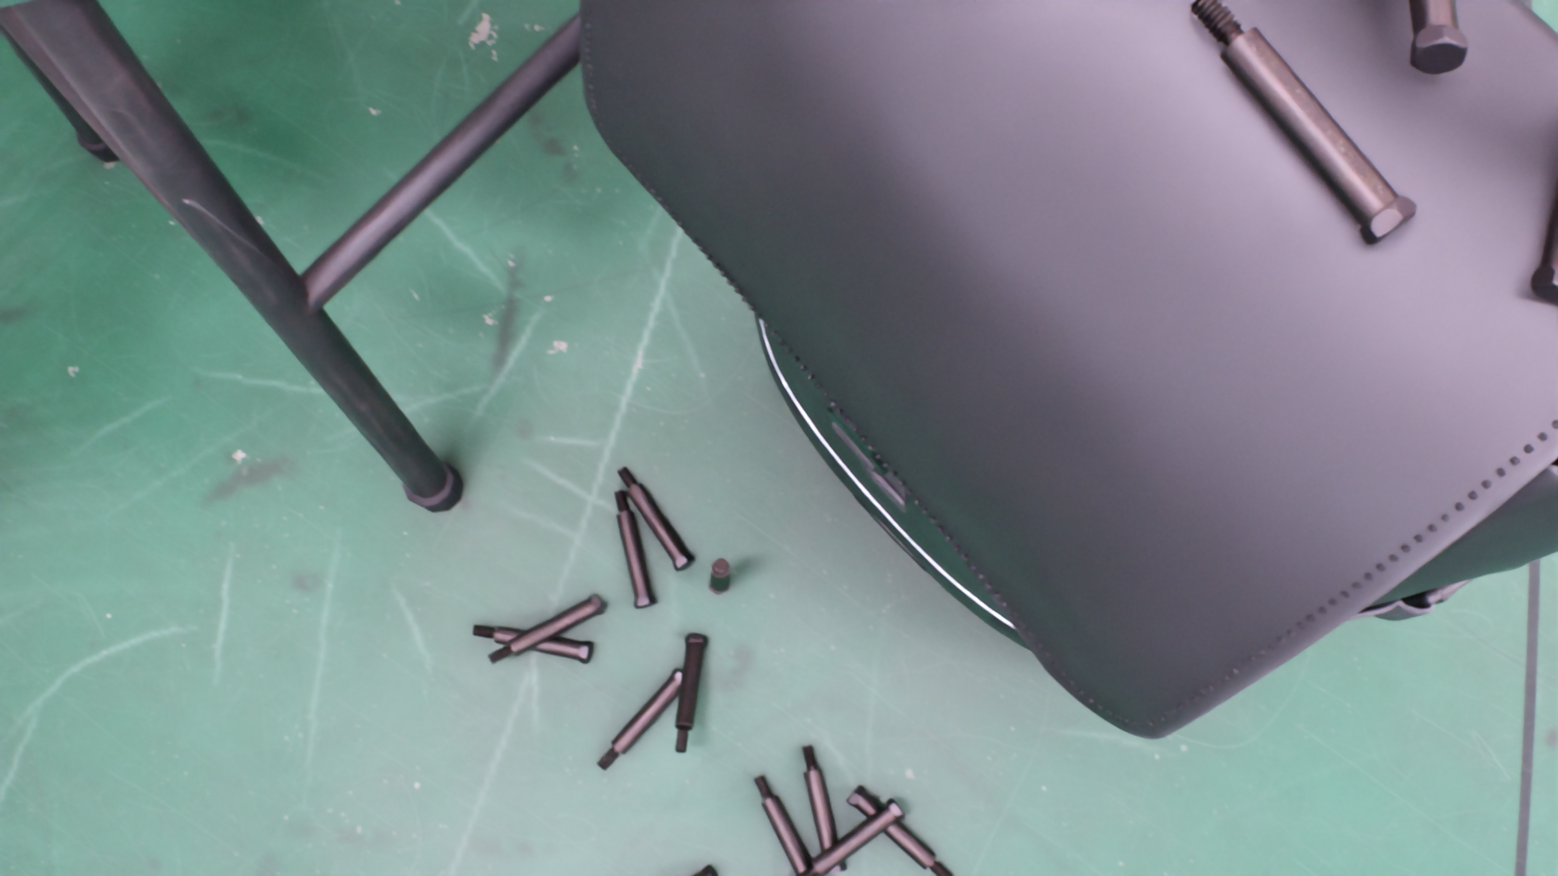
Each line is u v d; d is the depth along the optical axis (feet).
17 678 2.526
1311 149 0.955
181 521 2.553
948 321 1.194
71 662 2.523
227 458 2.567
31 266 2.672
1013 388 1.176
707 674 2.422
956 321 1.186
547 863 2.387
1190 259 1.046
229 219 1.668
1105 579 1.223
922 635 2.402
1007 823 2.335
